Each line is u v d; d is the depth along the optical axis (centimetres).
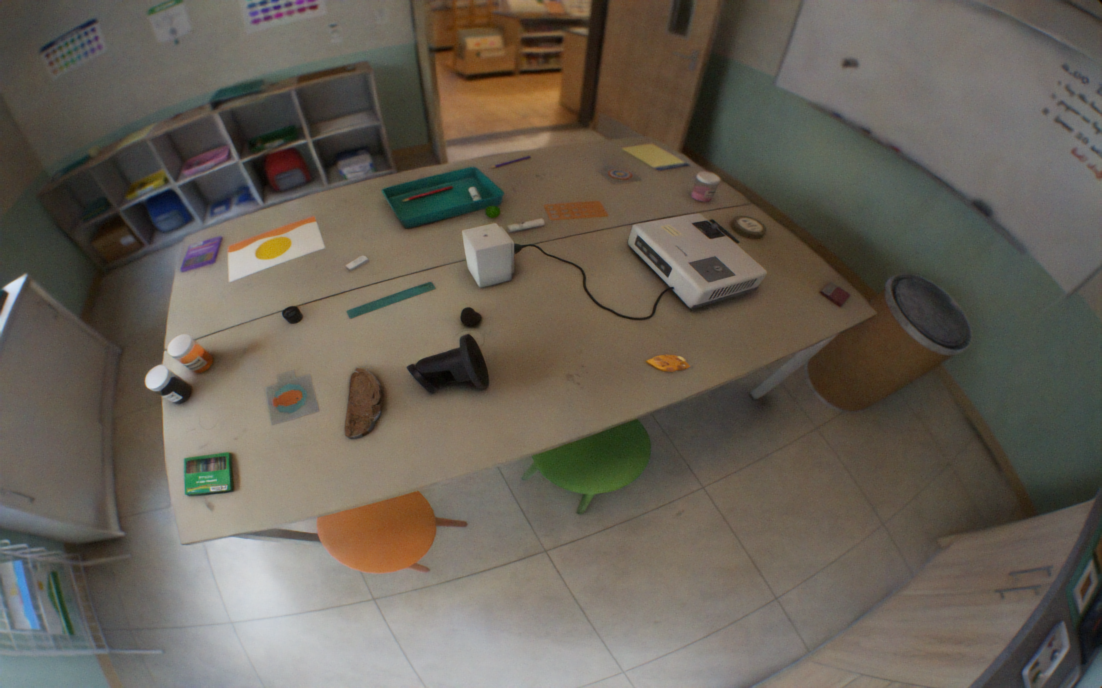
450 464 76.2
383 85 218.2
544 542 131.2
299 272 105.2
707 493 142.1
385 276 104.3
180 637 91.4
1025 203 95.8
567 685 98.1
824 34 133.4
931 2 71.1
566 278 105.0
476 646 106.9
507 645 107.6
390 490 72.4
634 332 95.6
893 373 128.6
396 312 97.3
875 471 144.3
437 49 495.9
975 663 36.1
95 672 58.6
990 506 126.6
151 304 189.9
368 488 72.4
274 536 90.1
